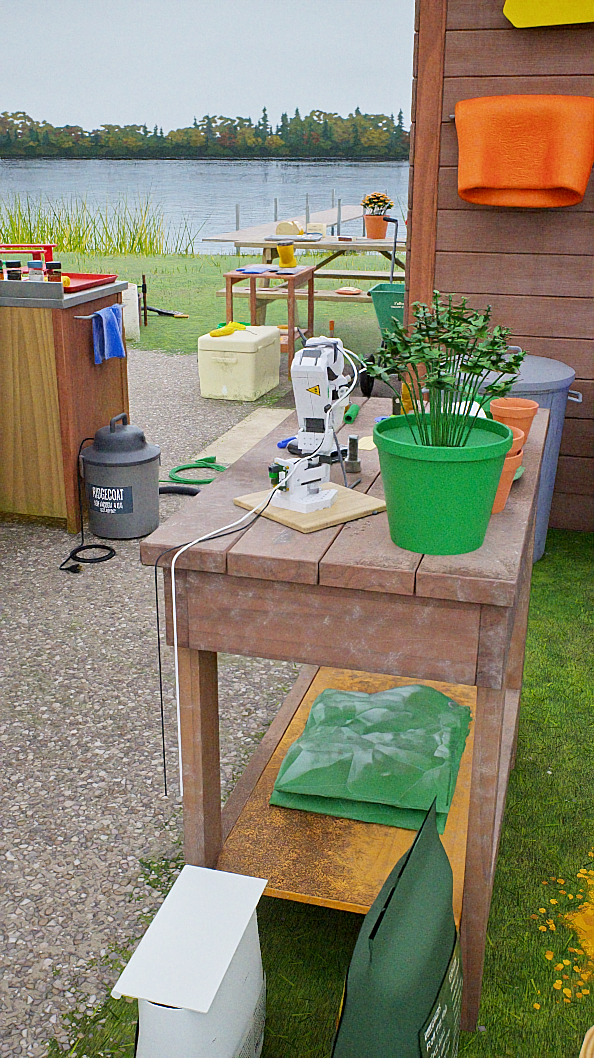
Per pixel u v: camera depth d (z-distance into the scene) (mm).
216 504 1737
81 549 3887
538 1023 1797
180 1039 1432
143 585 3585
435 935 1431
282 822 1970
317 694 2430
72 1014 1814
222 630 1603
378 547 1553
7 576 3657
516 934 2000
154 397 6255
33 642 3172
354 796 1955
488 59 3632
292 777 1999
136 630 3252
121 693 2878
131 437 3913
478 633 1491
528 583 2364
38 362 3863
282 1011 1821
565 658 3079
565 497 4063
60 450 3960
